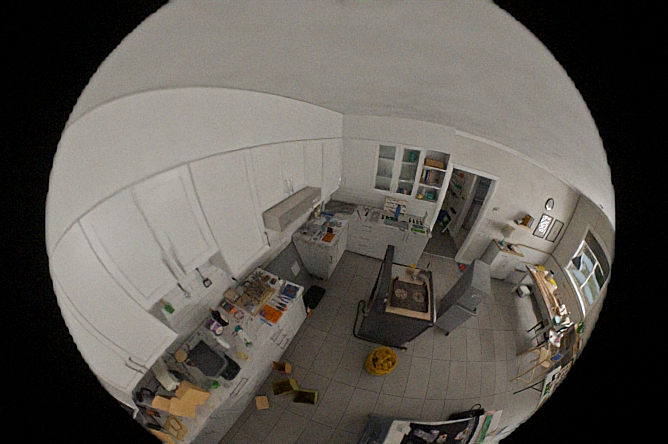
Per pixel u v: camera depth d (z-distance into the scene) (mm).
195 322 1012
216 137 713
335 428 791
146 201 444
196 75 348
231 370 704
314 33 253
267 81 651
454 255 3251
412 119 1909
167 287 580
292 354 1629
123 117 212
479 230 2522
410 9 100
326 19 185
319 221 2757
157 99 321
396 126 2061
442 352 1498
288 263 2338
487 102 476
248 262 1207
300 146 1495
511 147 1415
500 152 1692
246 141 922
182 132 521
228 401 658
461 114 926
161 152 460
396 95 891
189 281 976
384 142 2250
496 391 618
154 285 510
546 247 1746
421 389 1112
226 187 882
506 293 2072
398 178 2466
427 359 1461
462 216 3501
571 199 973
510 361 917
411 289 1554
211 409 438
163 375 384
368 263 3135
